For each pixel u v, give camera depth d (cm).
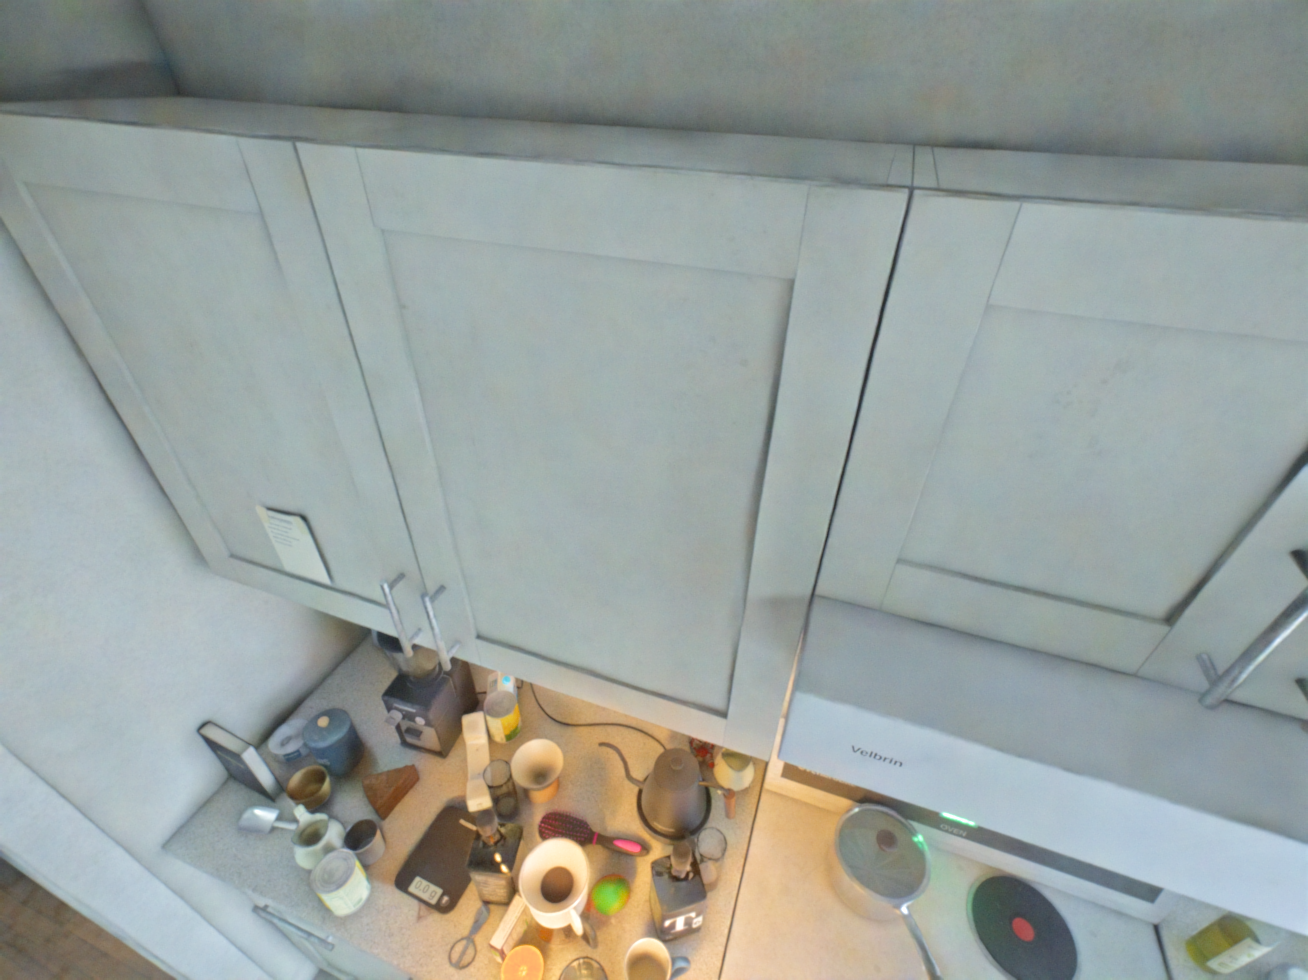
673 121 73.4
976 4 58.8
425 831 123.0
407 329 65.3
